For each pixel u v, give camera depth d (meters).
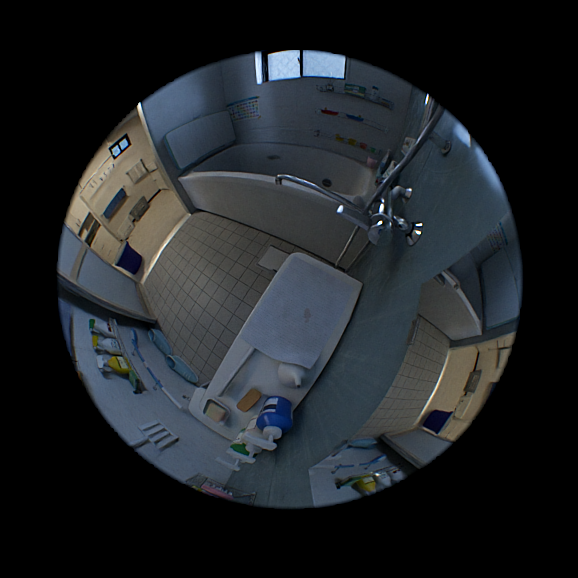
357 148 0.645
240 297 0.875
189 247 1.029
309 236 0.801
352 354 0.267
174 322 0.798
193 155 0.668
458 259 0.072
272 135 0.806
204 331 0.790
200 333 0.783
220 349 0.753
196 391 0.400
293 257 0.460
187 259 0.985
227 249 1.005
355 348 0.272
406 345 0.125
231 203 0.857
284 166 1.064
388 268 0.304
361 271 0.574
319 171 0.970
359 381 0.174
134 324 0.578
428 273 0.137
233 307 0.852
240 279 0.918
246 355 0.336
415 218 0.212
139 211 1.261
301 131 0.692
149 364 0.427
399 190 0.265
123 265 0.722
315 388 0.319
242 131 0.794
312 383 0.323
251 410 0.284
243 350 0.359
